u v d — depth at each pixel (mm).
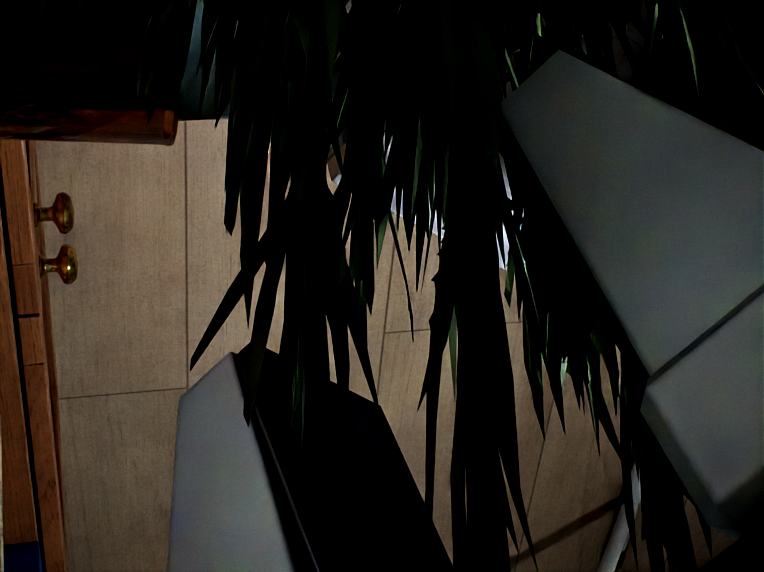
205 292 1875
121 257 1812
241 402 130
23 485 1376
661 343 103
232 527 124
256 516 122
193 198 1771
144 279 1843
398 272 1911
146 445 2044
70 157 1700
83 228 1772
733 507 91
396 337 1990
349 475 130
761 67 830
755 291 96
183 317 1897
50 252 1788
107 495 2099
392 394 2064
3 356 1264
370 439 139
